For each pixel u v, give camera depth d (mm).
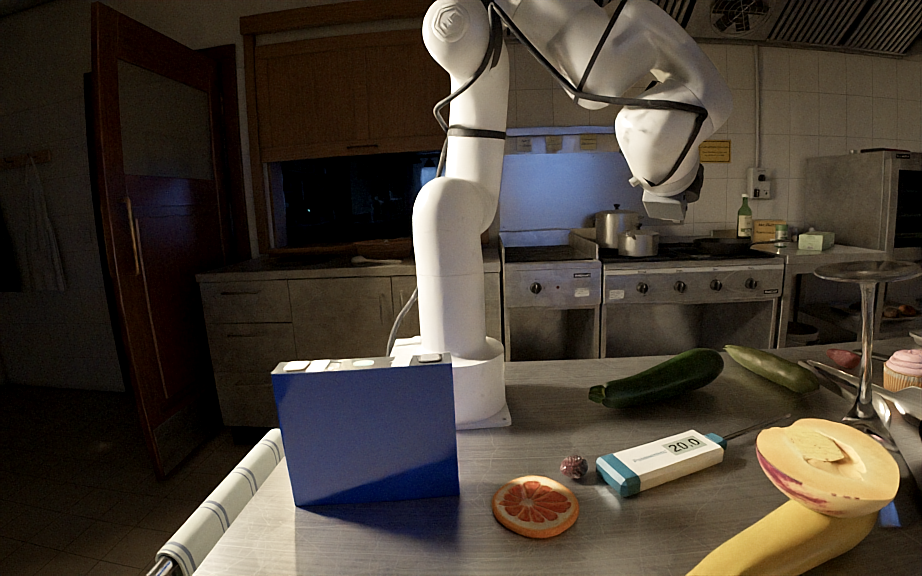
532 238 2429
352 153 2359
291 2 2263
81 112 2388
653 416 495
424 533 328
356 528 334
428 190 478
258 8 2271
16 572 1125
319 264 2024
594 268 1758
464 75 502
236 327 1943
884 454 237
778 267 1732
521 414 521
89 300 2606
